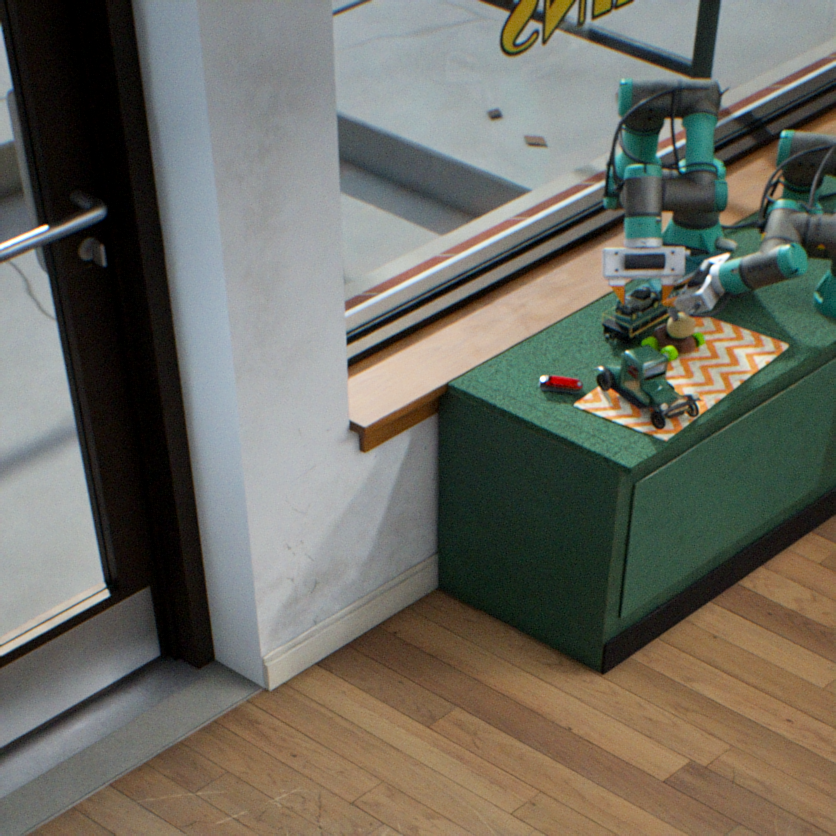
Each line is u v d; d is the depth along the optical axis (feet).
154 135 9.973
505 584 12.999
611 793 12.154
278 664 12.660
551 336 12.490
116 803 12.030
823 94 14.710
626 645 12.916
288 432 11.447
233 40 9.461
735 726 12.599
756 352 12.368
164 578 12.353
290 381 11.197
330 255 10.834
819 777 12.282
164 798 12.066
